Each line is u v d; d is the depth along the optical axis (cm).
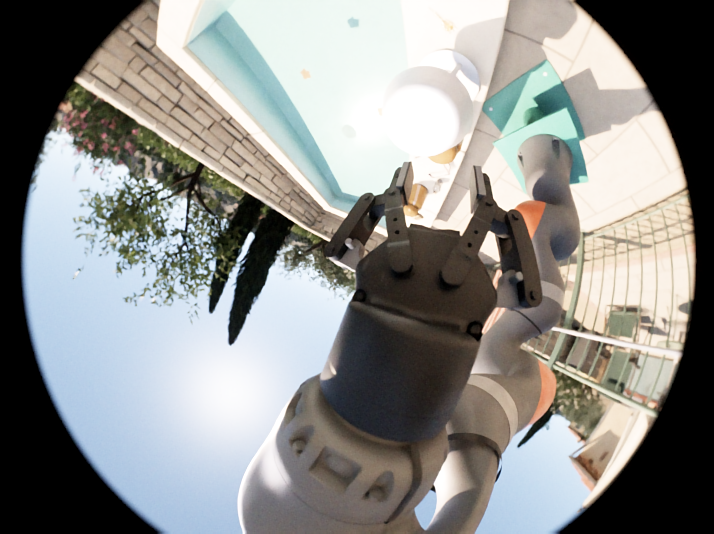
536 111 21.7
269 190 193.3
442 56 14.7
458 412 9.1
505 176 73.1
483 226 6.3
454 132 16.2
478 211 7.2
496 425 5.9
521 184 42.7
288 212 248.2
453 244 7.3
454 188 122.9
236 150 119.6
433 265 7.4
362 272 8.8
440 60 16.1
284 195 222.2
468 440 5.8
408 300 7.2
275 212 505.5
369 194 10.9
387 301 7.6
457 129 15.7
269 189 194.3
